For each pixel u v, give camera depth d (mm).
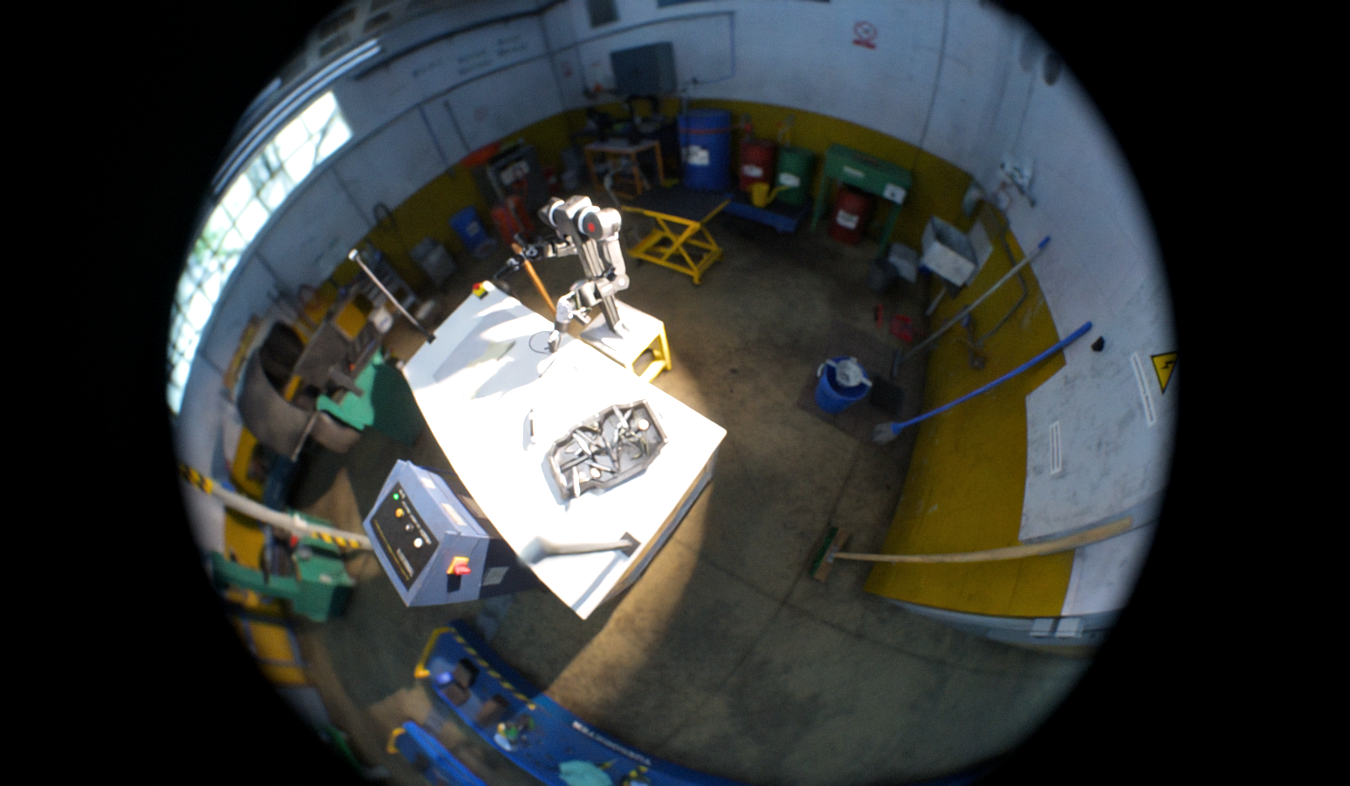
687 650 1103
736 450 1641
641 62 2001
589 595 683
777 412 1730
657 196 2035
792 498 1464
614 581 703
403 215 2327
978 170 1200
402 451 1820
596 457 898
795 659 999
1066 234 336
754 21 1294
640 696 961
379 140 1449
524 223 2724
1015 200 720
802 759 582
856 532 1307
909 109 1286
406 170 2014
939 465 1102
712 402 1809
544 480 873
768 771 567
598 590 691
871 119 1618
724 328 2091
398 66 934
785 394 1784
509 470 897
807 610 1138
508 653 1077
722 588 1266
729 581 1281
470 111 2189
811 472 1521
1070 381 295
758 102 2122
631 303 2313
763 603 1197
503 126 2727
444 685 769
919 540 944
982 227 1154
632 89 2373
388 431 1563
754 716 835
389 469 1739
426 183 2359
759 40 1475
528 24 1694
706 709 895
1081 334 303
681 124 2284
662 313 2222
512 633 1152
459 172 2663
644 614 1224
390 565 543
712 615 1195
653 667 1059
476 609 1216
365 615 1020
